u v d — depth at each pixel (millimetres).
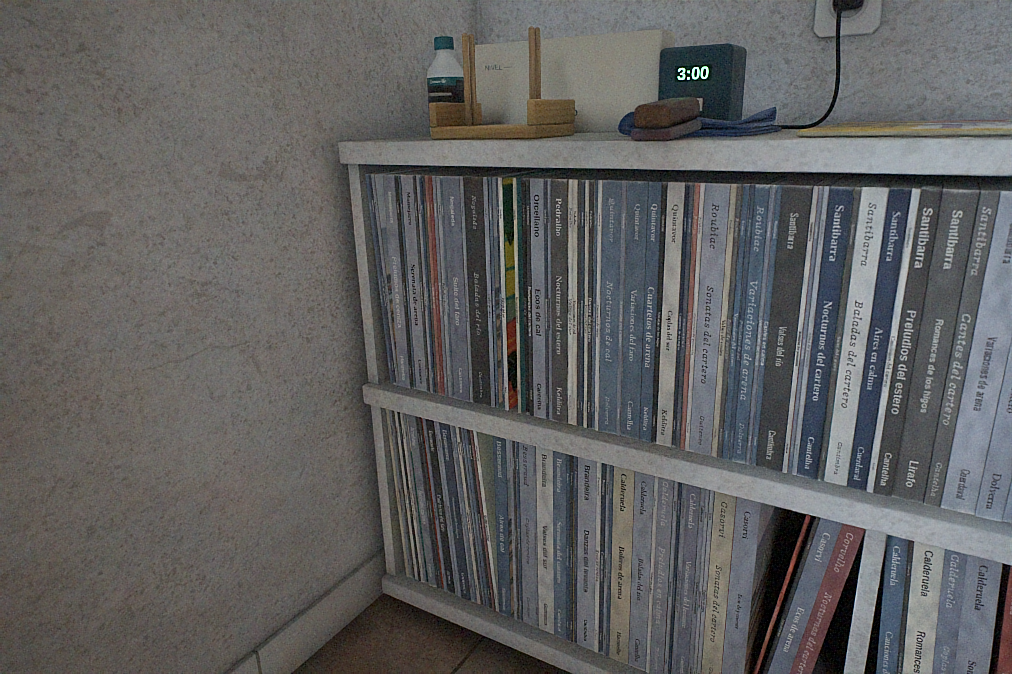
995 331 627
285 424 963
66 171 675
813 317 706
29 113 641
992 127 606
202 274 819
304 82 909
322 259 979
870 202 651
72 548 731
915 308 653
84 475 731
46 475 698
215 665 916
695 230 743
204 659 899
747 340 747
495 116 1106
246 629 953
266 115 865
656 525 874
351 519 1111
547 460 938
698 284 758
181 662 869
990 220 604
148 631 823
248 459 916
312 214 952
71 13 659
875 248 659
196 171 793
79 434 721
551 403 906
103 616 771
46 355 682
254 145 856
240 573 931
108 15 688
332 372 1028
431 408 987
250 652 964
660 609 906
